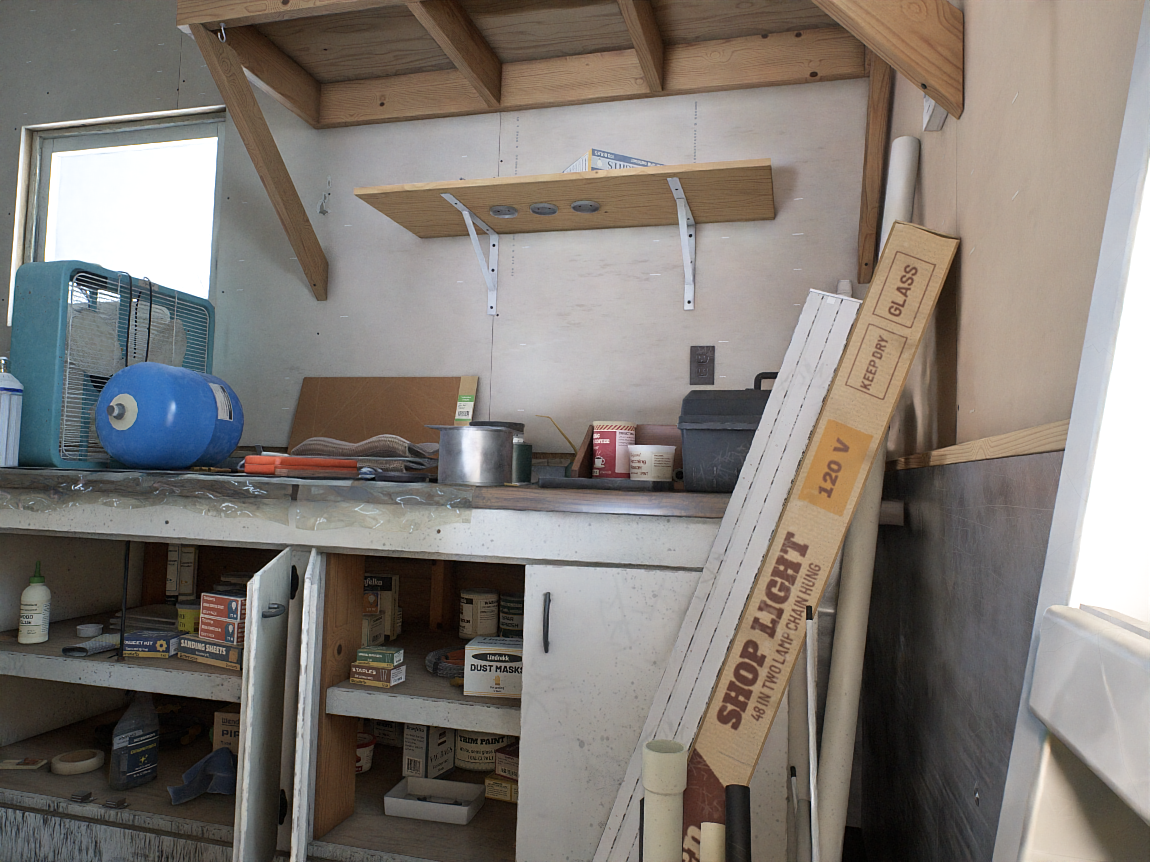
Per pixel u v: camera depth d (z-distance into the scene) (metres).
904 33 1.099
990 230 0.920
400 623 2.244
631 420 2.363
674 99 2.393
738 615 1.127
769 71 2.287
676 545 1.450
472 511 1.556
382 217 2.622
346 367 2.621
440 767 1.990
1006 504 0.718
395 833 1.681
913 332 1.093
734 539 1.150
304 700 1.192
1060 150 0.679
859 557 1.283
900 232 1.105
